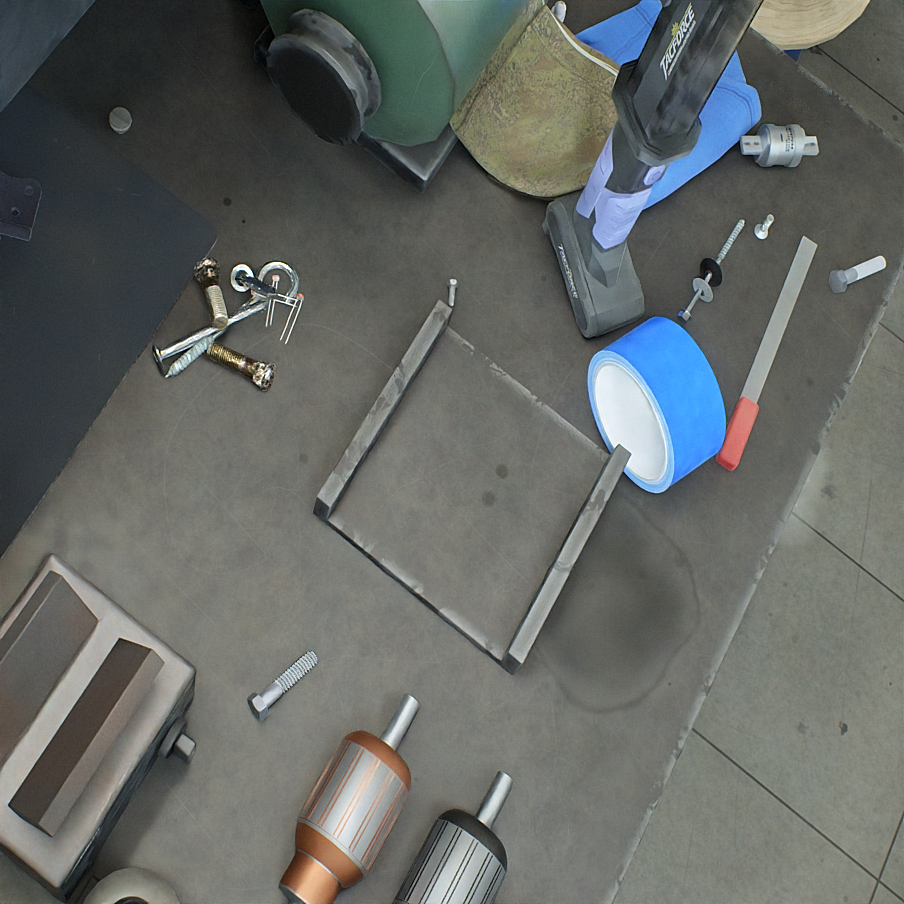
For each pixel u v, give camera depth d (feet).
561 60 3.554
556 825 2.973
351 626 3.019
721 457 3.301
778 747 6.150
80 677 2.624
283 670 2.958
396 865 2.879
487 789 2.967
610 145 3.030
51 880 2.503
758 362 3.442
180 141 3.310
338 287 3.273
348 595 3.040
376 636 3.023
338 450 3.143
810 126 3.712
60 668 2.594
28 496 2.953
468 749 2.986
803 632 6.352
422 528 3.096
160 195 3.240
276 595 3.007
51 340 3.073
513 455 3.199
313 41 2.962
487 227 3.409
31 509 2.946
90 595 2.677
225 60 3.406
